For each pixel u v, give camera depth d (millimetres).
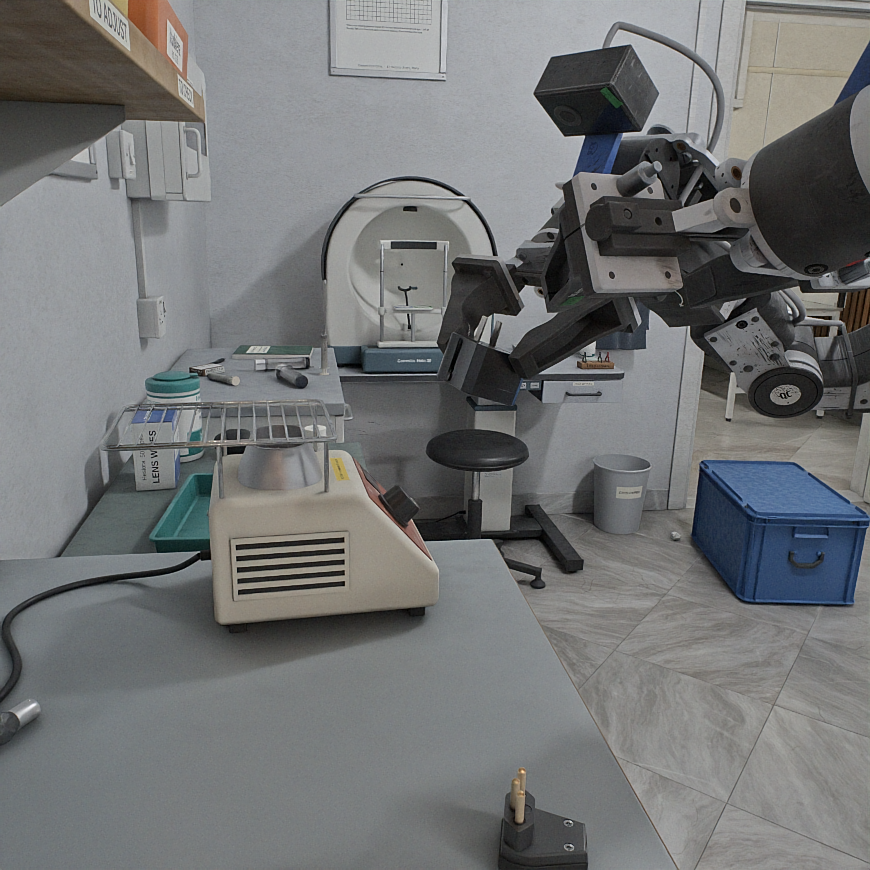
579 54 520
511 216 3060
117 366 1519
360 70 2822
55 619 747
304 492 707
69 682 649
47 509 1098
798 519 2575
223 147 2835
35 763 555
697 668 2283
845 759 1912
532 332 489
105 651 695
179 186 1632
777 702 2131
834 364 657
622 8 2913
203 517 1198
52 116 634
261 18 2740
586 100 514
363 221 2551
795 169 281
